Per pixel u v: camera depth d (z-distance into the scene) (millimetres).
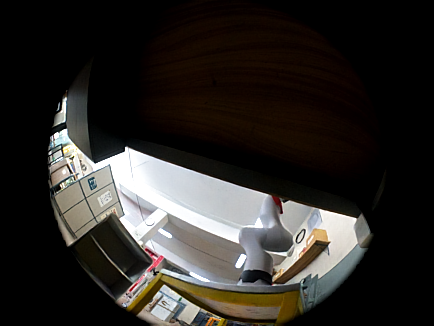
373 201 136
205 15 172
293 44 150
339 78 139
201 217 3940
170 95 279
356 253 693
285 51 163
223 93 237
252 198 3138
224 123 258
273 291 152
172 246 5766
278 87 196
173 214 3868
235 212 3479
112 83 230
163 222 3843
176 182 3913
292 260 1955
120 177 5026
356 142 164
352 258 716
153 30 220
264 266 384
